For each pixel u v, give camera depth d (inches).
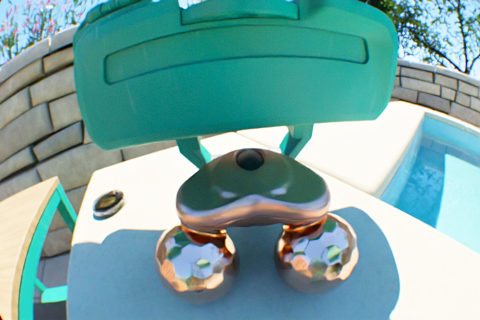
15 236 2.88
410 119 17.24
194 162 4.43
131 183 6.66
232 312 2.48
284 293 2.79
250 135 11.66
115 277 2.80
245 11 2.02
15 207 4.78
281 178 2.81
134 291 2.61
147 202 5.52
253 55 2.98
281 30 2.74
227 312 2.47
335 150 8.82
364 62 3.19
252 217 2.49
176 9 2.17
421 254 2.66
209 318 2.34
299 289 2.25
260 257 3.65
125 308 2.17
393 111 21.93
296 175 2.95
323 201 2.38
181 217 2.34
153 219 4.77
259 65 3.02
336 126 13.06
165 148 28.07
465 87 26.06
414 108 29.97
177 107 3.23
